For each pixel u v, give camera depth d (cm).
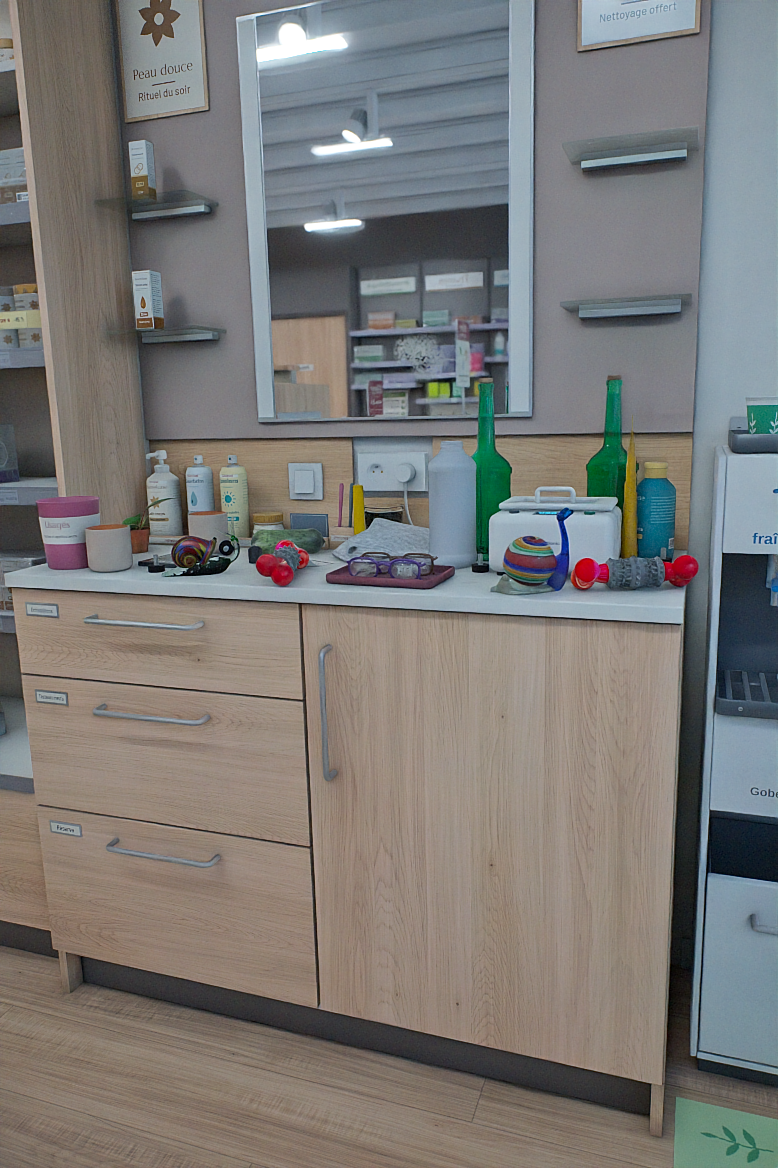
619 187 156.5
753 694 145.3
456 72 160.8
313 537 171.0
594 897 135.0
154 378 195.9
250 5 172.2
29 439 209.9
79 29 173.5
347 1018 162.5
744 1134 141.2
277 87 172.5
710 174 153.4
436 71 161.9
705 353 159.3
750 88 148.8
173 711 154.9
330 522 189.6
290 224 177.1
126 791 162.1
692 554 166.9
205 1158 139.5
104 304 184.2
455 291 168.7
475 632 133.0
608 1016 138.1
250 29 171.8
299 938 155.4
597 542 138.6
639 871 131.7
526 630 130.2
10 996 179.7
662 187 154.1
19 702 222.9
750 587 147.6
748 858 170.3
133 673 156.2
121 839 164.8
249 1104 150.1
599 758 130.3
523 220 161.8
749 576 147.3
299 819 150.5
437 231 167.6
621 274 159.2
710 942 146.3
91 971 182.3
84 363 179.0
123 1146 142.2
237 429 191.4
